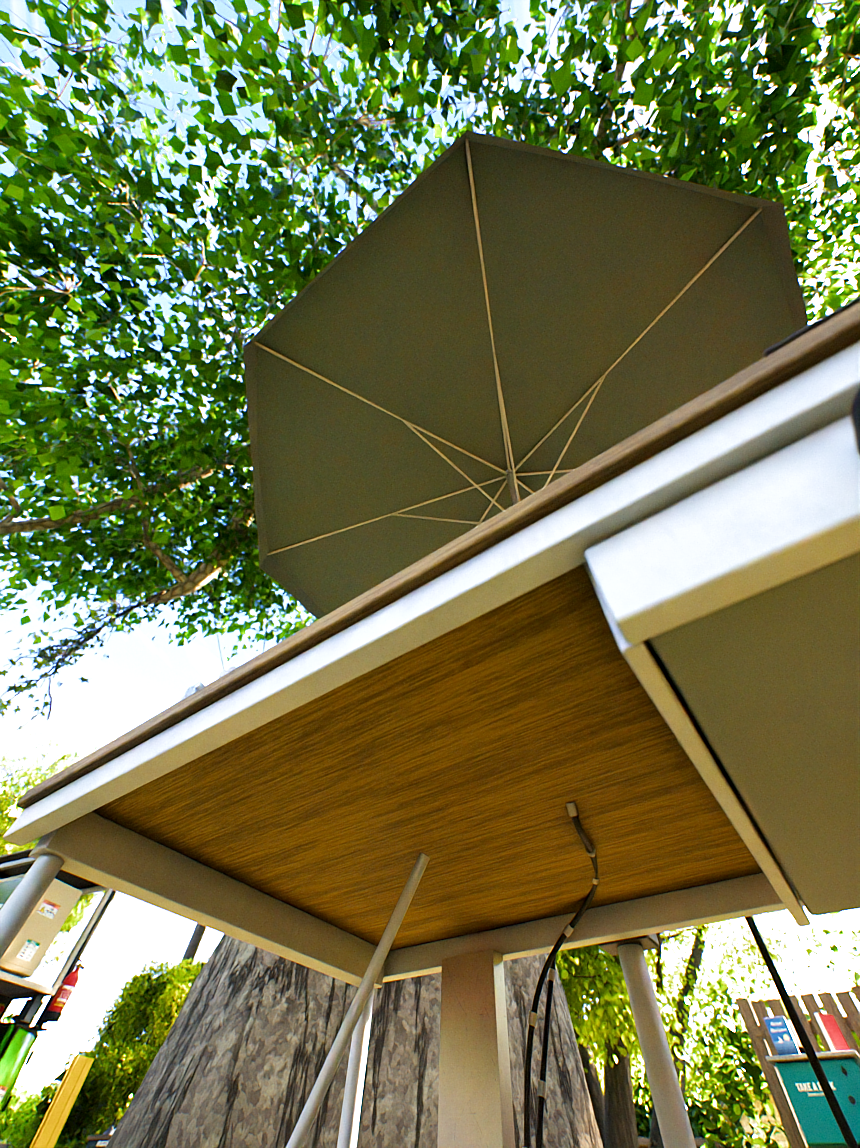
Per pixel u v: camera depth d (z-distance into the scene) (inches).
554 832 22.06
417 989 68.39
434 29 158.56
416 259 57.15
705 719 10.40
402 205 52.98
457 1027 25.79
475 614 12.25
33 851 20.57
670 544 9.20
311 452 72.64
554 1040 75.74
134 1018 306.51
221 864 25.28
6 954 138.32
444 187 52.85
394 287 58.90
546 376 70.24
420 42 155.66
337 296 58.77
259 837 23.28
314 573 85.70
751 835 13.24
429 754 18.61
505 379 71.94
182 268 232.03
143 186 177.88
